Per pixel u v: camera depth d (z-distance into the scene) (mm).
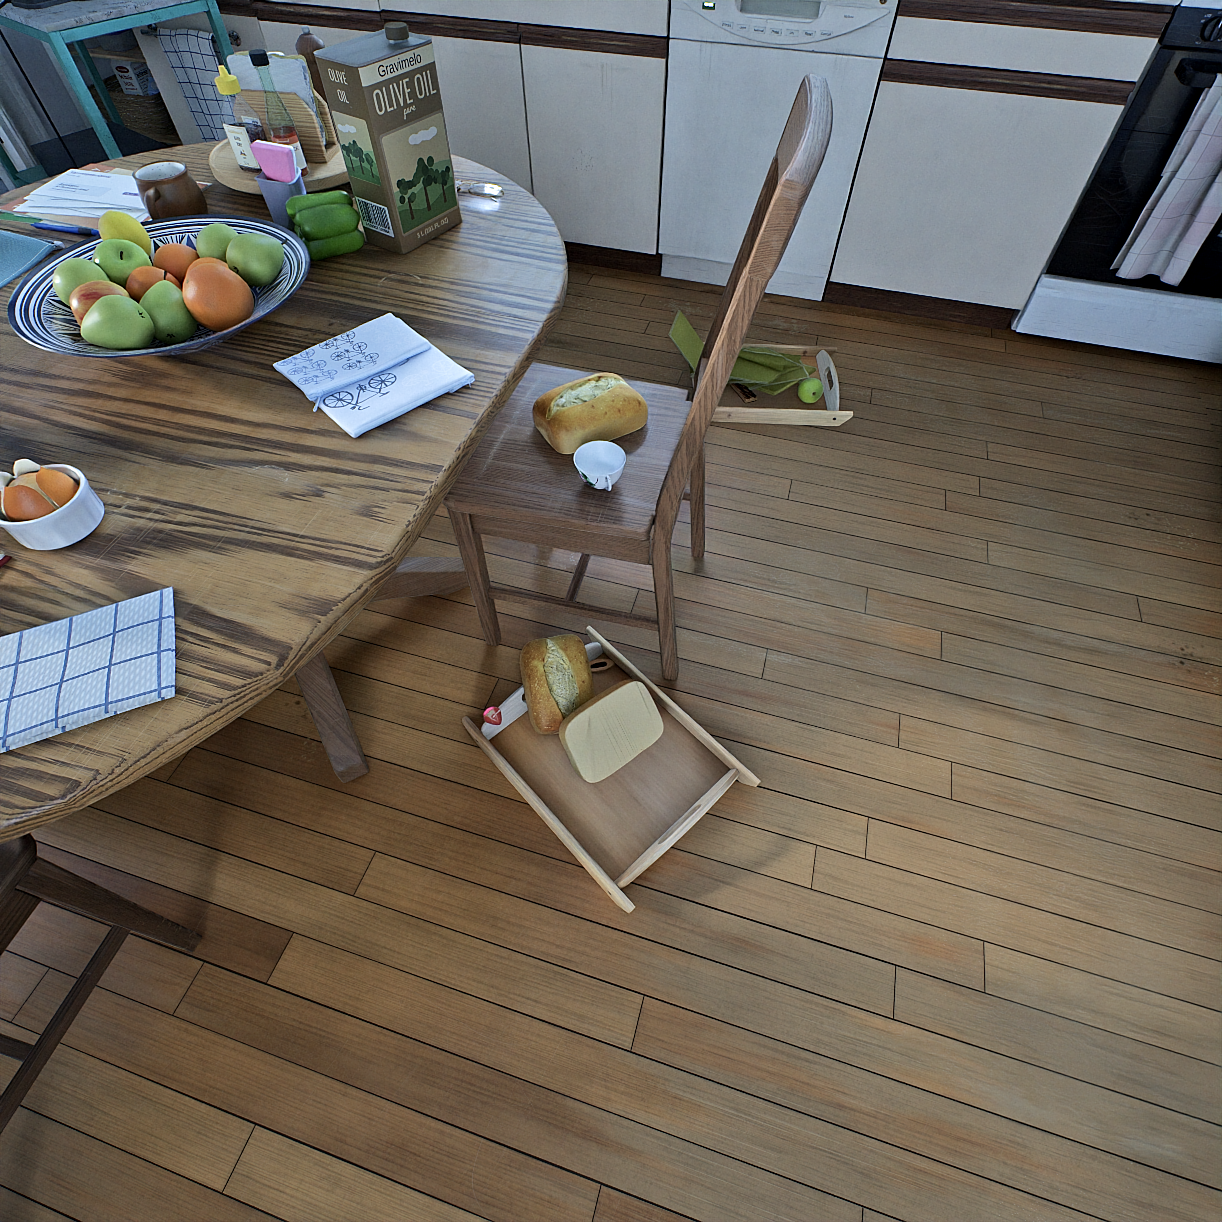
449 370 899
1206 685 1500
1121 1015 1119
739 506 1825
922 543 1749
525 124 2220
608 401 1241
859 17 1780
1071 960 1167
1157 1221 966
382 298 1030
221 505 761
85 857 1259
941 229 2109
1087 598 1645
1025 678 1507
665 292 2490
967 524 1791
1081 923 1203
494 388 896
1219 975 1155
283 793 1335
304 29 1181
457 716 1440
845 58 1864
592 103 2118
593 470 1214
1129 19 1648
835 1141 1017
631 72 2027
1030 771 1375
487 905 1214
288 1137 1015
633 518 1156
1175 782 1363
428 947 1172
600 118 2144
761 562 1706
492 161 2340
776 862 1263
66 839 1278
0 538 729
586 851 1229
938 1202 977
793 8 1835
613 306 2429
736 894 1228
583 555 1459
